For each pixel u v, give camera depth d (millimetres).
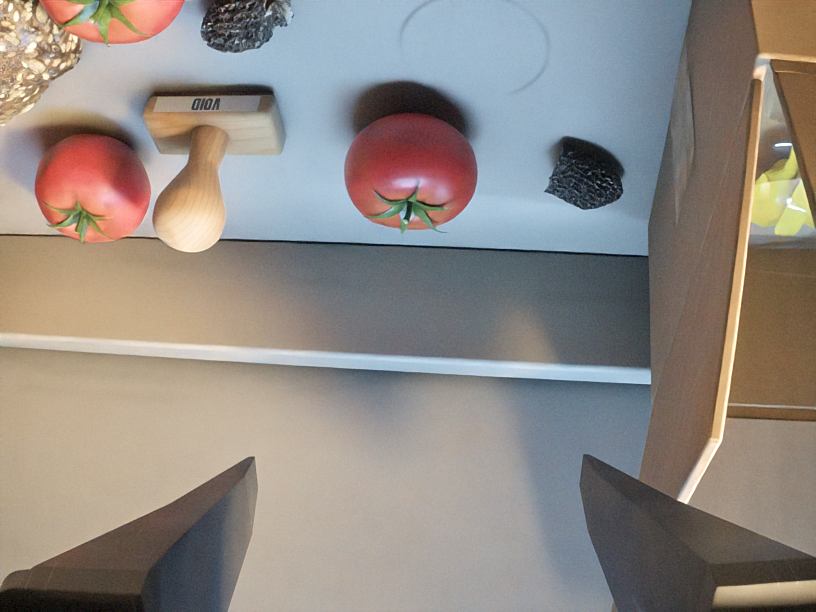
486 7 357
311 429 487
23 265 528
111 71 407
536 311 487
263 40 360
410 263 507
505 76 390
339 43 382
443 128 396
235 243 523
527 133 422
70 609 154
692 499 410
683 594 172
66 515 473
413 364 483
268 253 518
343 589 445
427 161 387
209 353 496
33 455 491
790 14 238
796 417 416
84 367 515
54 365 517
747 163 224
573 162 416
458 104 409
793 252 456
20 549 465
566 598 434
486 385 491
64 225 440
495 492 463
